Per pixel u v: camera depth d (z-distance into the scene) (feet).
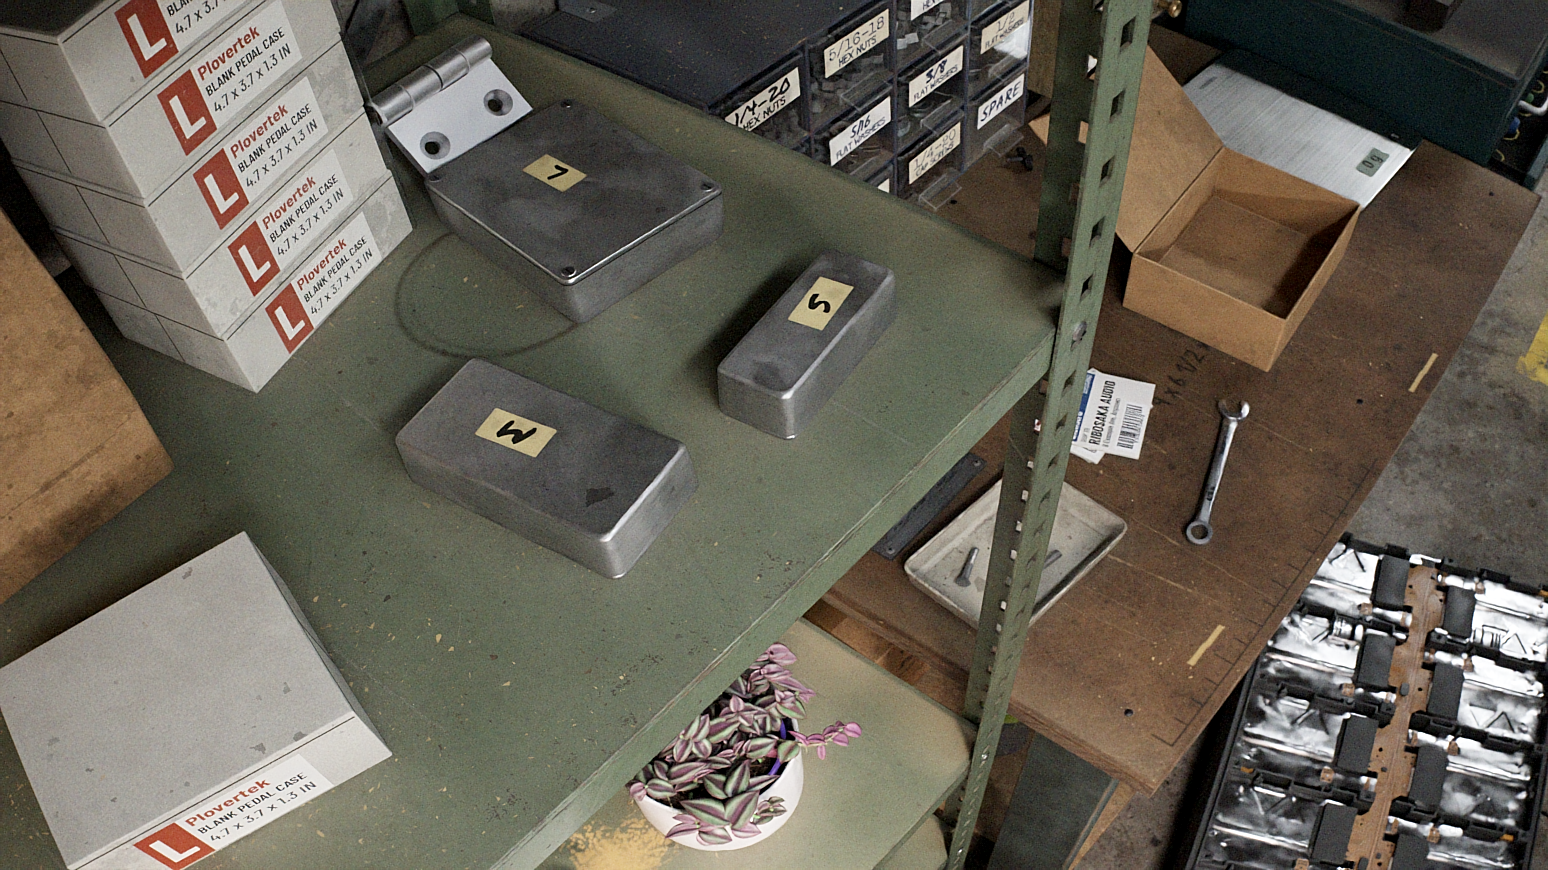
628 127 2.288
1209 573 3.689
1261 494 3.850
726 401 1.825
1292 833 5.415
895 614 3.680
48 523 1.703
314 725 1.416
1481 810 5.364
